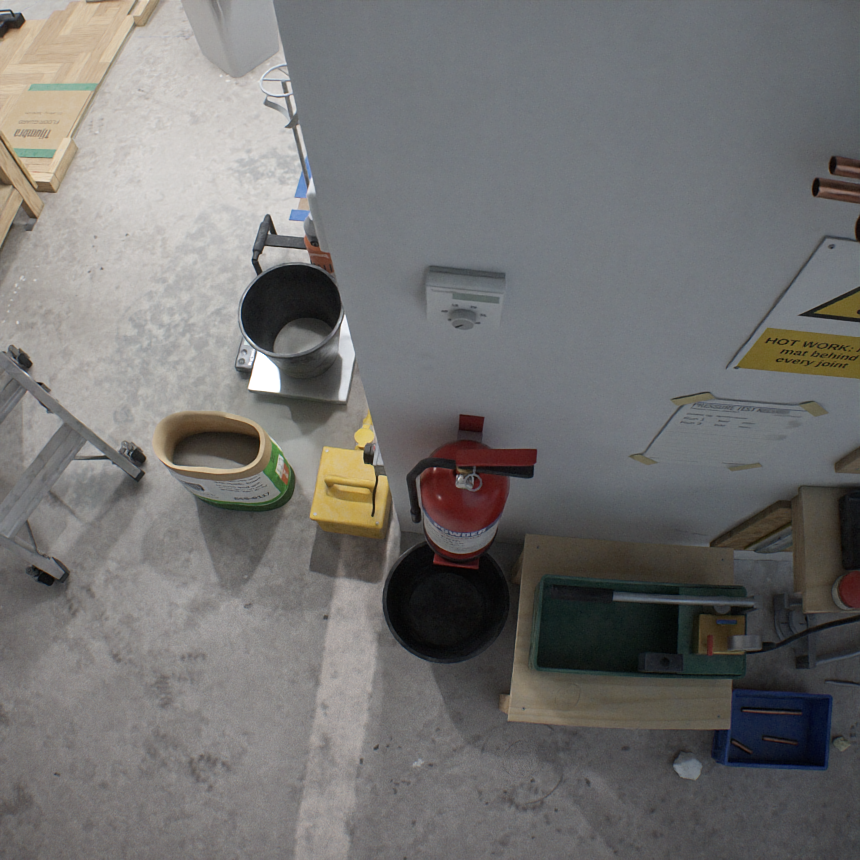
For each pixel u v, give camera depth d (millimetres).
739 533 1586
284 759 1692
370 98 563
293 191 2650
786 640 1391
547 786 1651
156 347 2328
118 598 1908
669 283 738
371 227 720
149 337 2347
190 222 2588
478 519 1086
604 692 1394
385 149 615
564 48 494
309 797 1640
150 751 1686
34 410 2209
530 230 691
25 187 2505
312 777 1669
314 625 1884
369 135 602
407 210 688
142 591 1922
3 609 1870
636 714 1365
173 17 3222
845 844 1510
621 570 1529
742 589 1360
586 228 676
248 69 2982
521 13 473
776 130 528
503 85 534
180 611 1896
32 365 2294
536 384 1002
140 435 2170
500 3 468
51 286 2457
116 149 2788
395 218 702
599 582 1400
